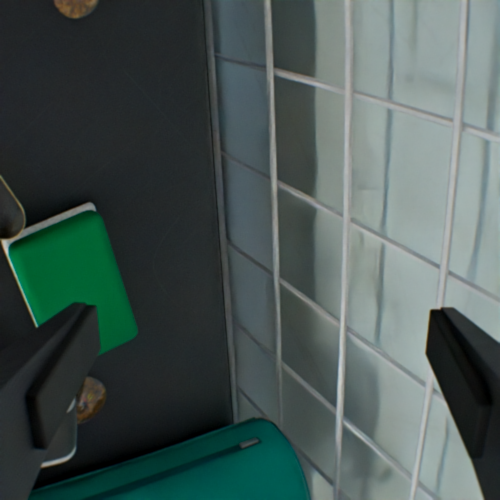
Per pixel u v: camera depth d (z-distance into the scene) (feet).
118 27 1.311
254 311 2.710
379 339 1.987
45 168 1.346
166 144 1.480
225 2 2.219
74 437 1.414
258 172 1.937
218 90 2.447
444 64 1.452
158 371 1.715
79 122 1.348
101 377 1.626
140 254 1.550
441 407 1.804
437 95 1.501
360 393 2.165
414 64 1.536
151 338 1.662
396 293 1.853
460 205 1.538
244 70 2.241
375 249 1.884
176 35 1.390
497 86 1.337
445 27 1.414
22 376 0.278
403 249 1.454
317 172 2.033
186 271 1.644
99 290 1.425
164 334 1.679
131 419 1.729
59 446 1.380
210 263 1.678
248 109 2.293
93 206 1.410
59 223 1.355
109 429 1.703
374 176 1.796
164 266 1.600
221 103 2.456
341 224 1.999
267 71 1.697
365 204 1.867
